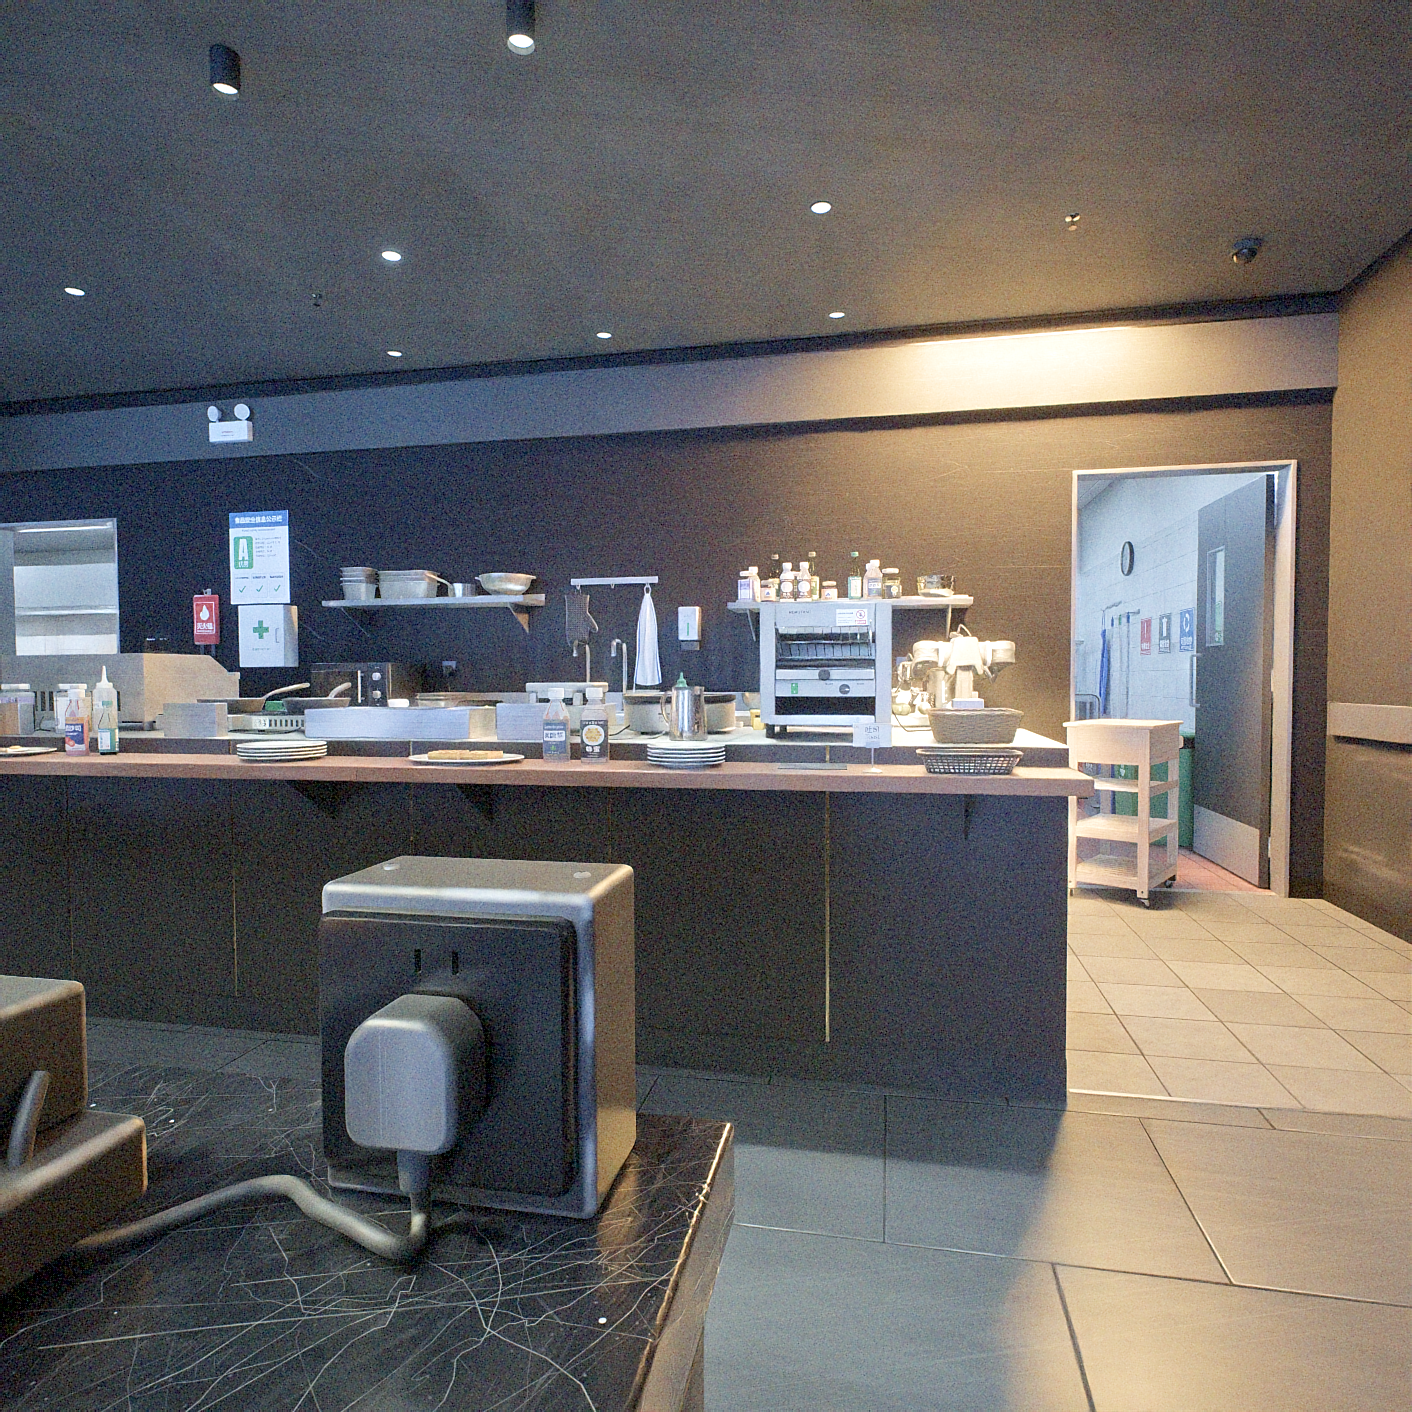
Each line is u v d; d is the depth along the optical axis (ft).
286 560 17.283
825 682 8.106
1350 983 10.043
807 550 15.241
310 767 7.571
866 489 15.002
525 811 8.107
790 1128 6.869
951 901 7.364
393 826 8.385
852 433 15.016
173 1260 0.855
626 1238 0.886
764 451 15.329
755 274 12.721
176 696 10.371
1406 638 11.594
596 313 14.051
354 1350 0.739
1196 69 8.471
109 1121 0.891
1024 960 7.263
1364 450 12.632
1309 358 13.452
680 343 15.322
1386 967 10.594
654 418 15.553
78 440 18.001
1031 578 14.517
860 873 7.508
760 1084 7.620
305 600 17.247
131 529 17.995
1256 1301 4.945
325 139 9.502
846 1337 4.687
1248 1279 5.124
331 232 11.474
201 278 12.766
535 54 8.226
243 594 17.505
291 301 13.554
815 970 7.617
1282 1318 4.813
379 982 0.914
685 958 7.848
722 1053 7.845
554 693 7.584
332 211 10.961
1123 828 13.713
